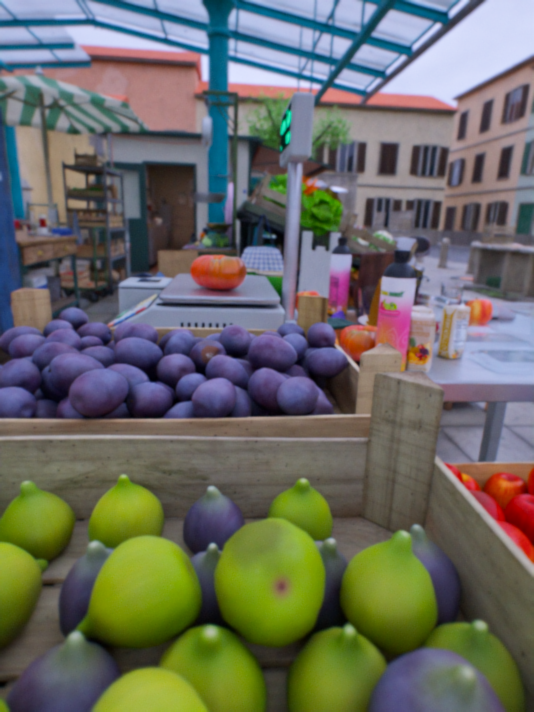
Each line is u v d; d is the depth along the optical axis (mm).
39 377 375
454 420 2688
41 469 307
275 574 188
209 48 4631
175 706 135
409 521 311
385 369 352
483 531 236
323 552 232
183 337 488
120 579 190
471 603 246
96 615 190
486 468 721
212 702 165
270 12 5977
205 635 172
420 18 5215
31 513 268
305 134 715
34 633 234
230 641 181
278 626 182
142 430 338
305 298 611
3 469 304
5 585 213
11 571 219
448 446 2365
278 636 182
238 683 171
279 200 2824
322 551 232
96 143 13828
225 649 175
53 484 311
